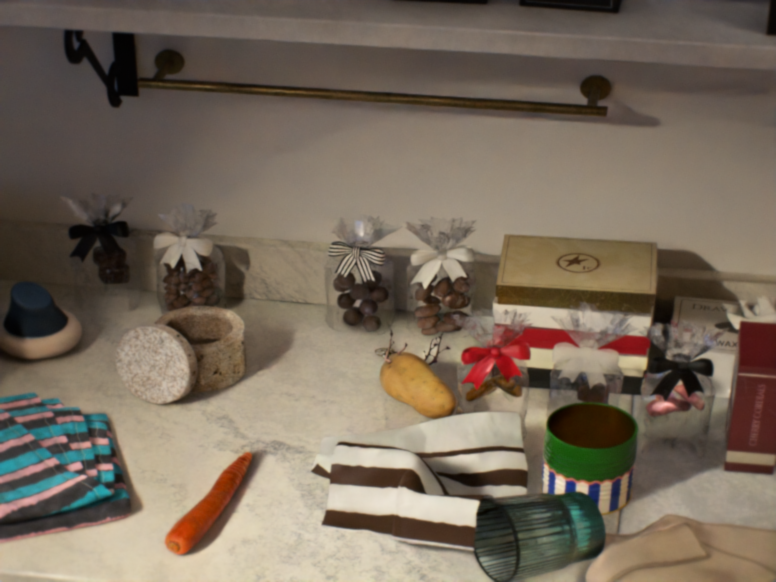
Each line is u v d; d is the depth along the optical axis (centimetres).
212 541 171.2
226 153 200.9
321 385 194.0
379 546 170.7
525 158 195.9
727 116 189.6
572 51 164.0
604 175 195.7
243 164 201.4
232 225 206.2
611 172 195.4
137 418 188.6
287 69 193.9
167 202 205.7
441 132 195.6
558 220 199.8
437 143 196.4
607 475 172.1
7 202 208.9
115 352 199.4
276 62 193.6
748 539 171.4
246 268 206.7
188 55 194.6
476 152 196.4
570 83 190.1
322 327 204.0
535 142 194.6
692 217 197.1
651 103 190.0
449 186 199.3
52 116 201.4
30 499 171.1
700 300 198.0
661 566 165.8
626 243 193.8
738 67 162.5
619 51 163.3
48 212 208.8
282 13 167.3
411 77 192.3
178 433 186.3
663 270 200.2
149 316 205.9
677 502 176.6
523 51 164.7
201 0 170.0
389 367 189.5
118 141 202.0
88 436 182.2
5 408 187.8
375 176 199.9
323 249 204.0
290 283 207.0
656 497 177.3
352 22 165.6
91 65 184.9
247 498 177.0
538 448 184.3
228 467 178.5
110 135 201.7
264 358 198.5
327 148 198.7
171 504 176.1
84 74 197.7
